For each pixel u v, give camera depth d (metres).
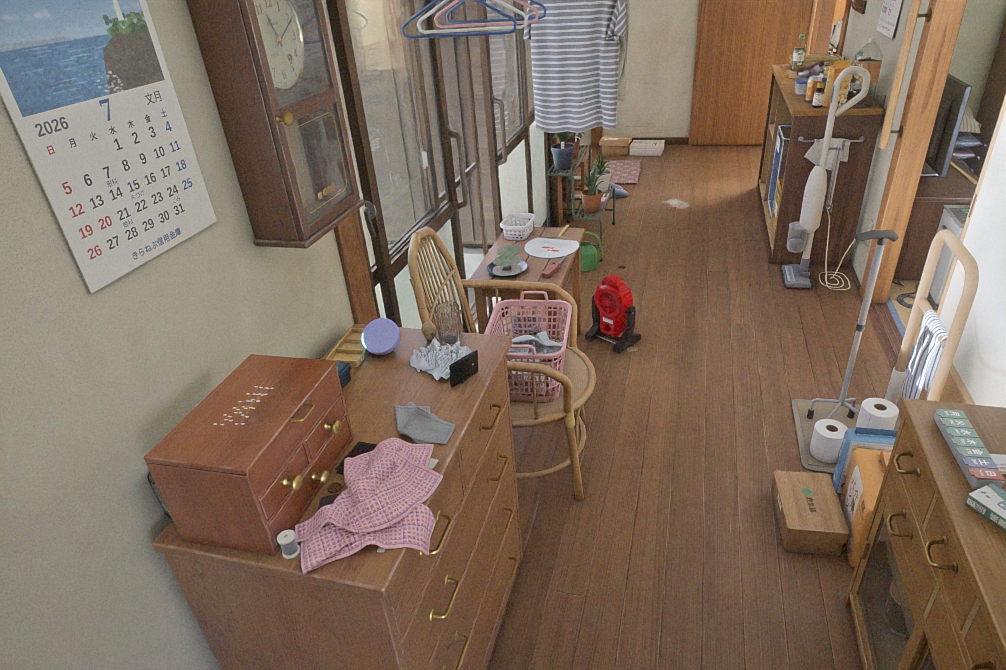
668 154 6.110
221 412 1.170
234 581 1.195
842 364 2.990
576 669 1.820
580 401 2.228
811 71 4.159
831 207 3.478
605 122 3.480
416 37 1.784
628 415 2.780
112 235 1.083
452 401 1.495
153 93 1.142
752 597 1.977
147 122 1.134
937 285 3.348
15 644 0.982
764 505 2.290
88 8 1.009
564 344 2.150
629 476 2.462
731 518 2.250
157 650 1.264
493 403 1.668
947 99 3.417
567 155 3.926
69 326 1.027
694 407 2.795
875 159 3.513
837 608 1.924
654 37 5.962
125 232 1.108
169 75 1.173
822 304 3.478
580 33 3.281
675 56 5.997
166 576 1.271
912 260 3.583
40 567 1.012
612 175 5.657
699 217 4.683
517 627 1.946
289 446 1.156
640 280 3.880
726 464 2.481
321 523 1.134
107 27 1.044
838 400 2.551
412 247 2.082
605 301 3.177
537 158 4.213
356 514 1.148
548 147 4.399
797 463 2.458
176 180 1.208
